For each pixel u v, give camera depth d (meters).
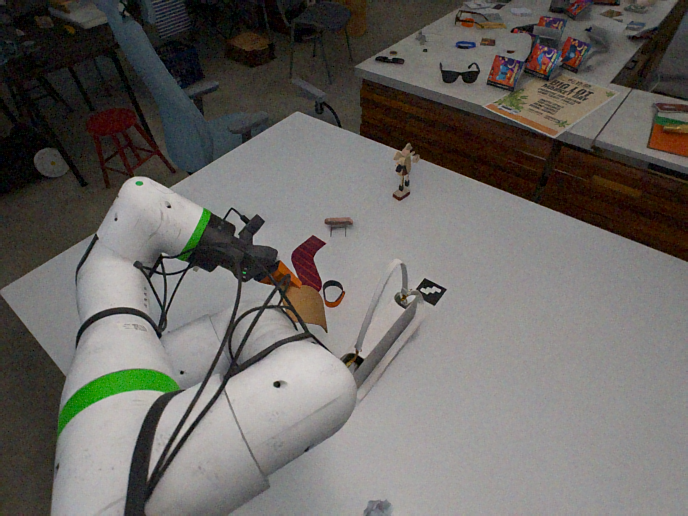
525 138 1.400
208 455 0.345
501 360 0.963
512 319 1.039
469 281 1.129
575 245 1.202
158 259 0.732
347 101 3.349
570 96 1.424
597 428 0.848
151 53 1.575
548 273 1.135
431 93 1.516
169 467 0.337
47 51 2.410
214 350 0.729
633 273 1.121
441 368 0.956
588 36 1.696
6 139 2.849
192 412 0.364
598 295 1.077
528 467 0.805
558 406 0.883
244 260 0.740
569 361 0.953
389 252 1.218
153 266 0.734
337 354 0.994
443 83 1.539
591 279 1.114
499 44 1.626
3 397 1.707
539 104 1.396
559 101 1.404
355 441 0.853
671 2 2.027
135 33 1.512
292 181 1.481
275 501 0.785
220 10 4.963
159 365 0.462
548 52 1.482
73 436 0.370
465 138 1.555
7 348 1.871
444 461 0.819
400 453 0.833
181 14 3.225
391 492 0.786
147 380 0.428
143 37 1.534
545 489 0.777
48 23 2.697
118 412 0.381
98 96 3.632
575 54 1.526
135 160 2.895
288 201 1.404
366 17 4.731
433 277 1.144
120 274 0.616
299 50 4.144
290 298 0.793
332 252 1.229
